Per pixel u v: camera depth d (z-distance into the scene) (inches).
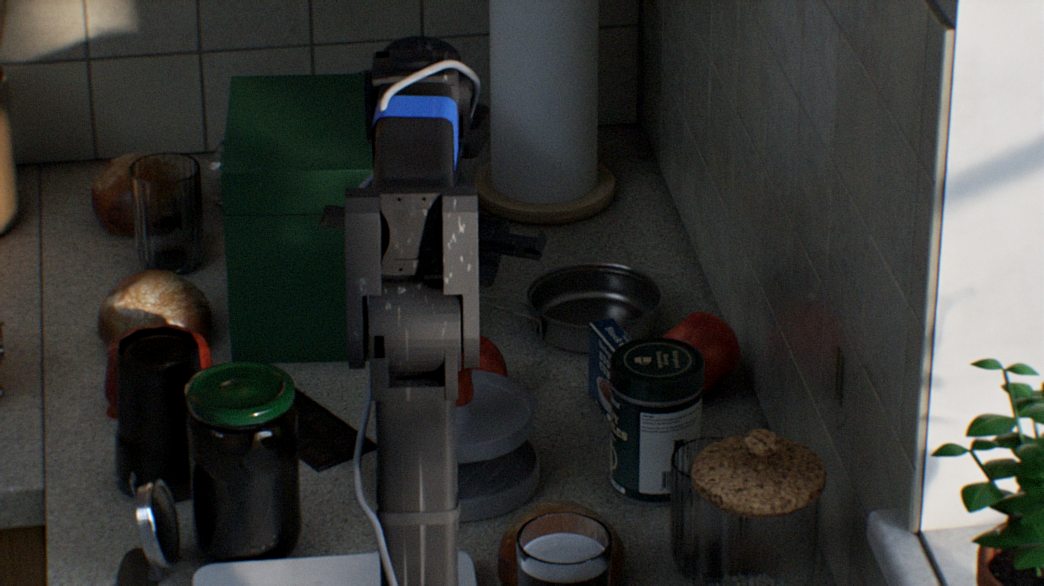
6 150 112.55
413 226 76.07
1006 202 78.78
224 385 92.16
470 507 95.96
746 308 103.50
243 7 117.15
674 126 114.59
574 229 114.09
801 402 95.96
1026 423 82.21
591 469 99.01
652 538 95.38
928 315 80.17
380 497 78.11
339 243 103.02
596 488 97.99
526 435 96.52
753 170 100.62
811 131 91.76
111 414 102.07
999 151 78.02
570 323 107.63
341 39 118.43
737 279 104.69
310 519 96.37
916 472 82.53
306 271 103.48
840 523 91.72
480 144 90.03
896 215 82.27
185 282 106.05
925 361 80.85
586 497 97.51
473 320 75.69
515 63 112.16
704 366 95.97
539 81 112.20
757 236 100.76
